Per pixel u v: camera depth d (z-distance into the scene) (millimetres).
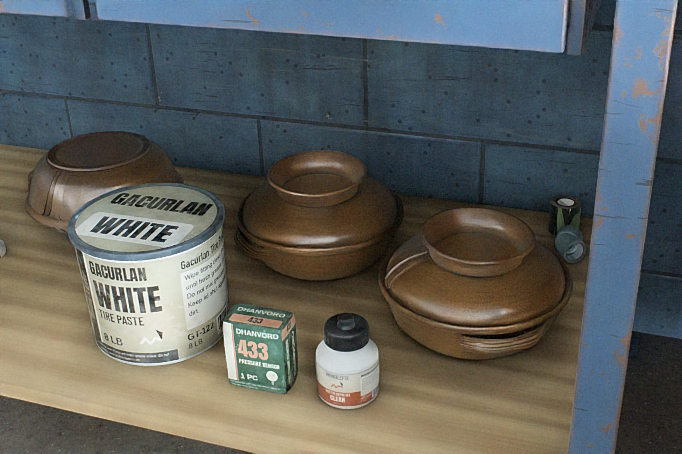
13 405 1476
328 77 1570
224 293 1224
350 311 1283
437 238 1212
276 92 1617
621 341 837
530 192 1542
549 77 1441
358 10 789
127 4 863
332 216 1302
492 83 1477
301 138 1643
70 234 1149
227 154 1712
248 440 1062
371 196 1352
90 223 1176
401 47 1501
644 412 1411
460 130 1533
